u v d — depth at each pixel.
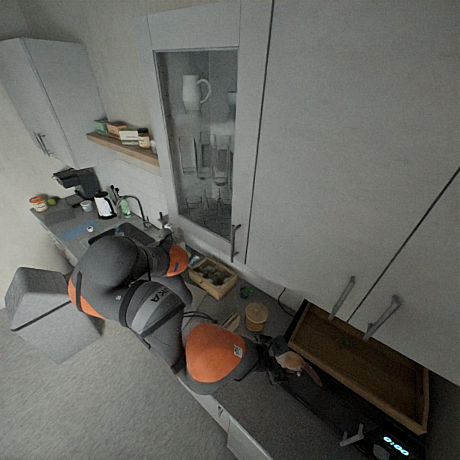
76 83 1.309
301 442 0.790
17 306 1.359
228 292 1.320
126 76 1.179
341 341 0.790
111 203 1.908
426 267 0.422
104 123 1.342
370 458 0.740
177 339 0.554
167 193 0.894
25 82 1.298
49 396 1.608
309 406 0.838
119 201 1.524
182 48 0.525
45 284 1.510
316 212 0.512
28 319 1.420
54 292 1.492
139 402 1.593
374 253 0.473
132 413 1.541
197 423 1.506
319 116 0.411
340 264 0.540
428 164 0.347
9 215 1.946
